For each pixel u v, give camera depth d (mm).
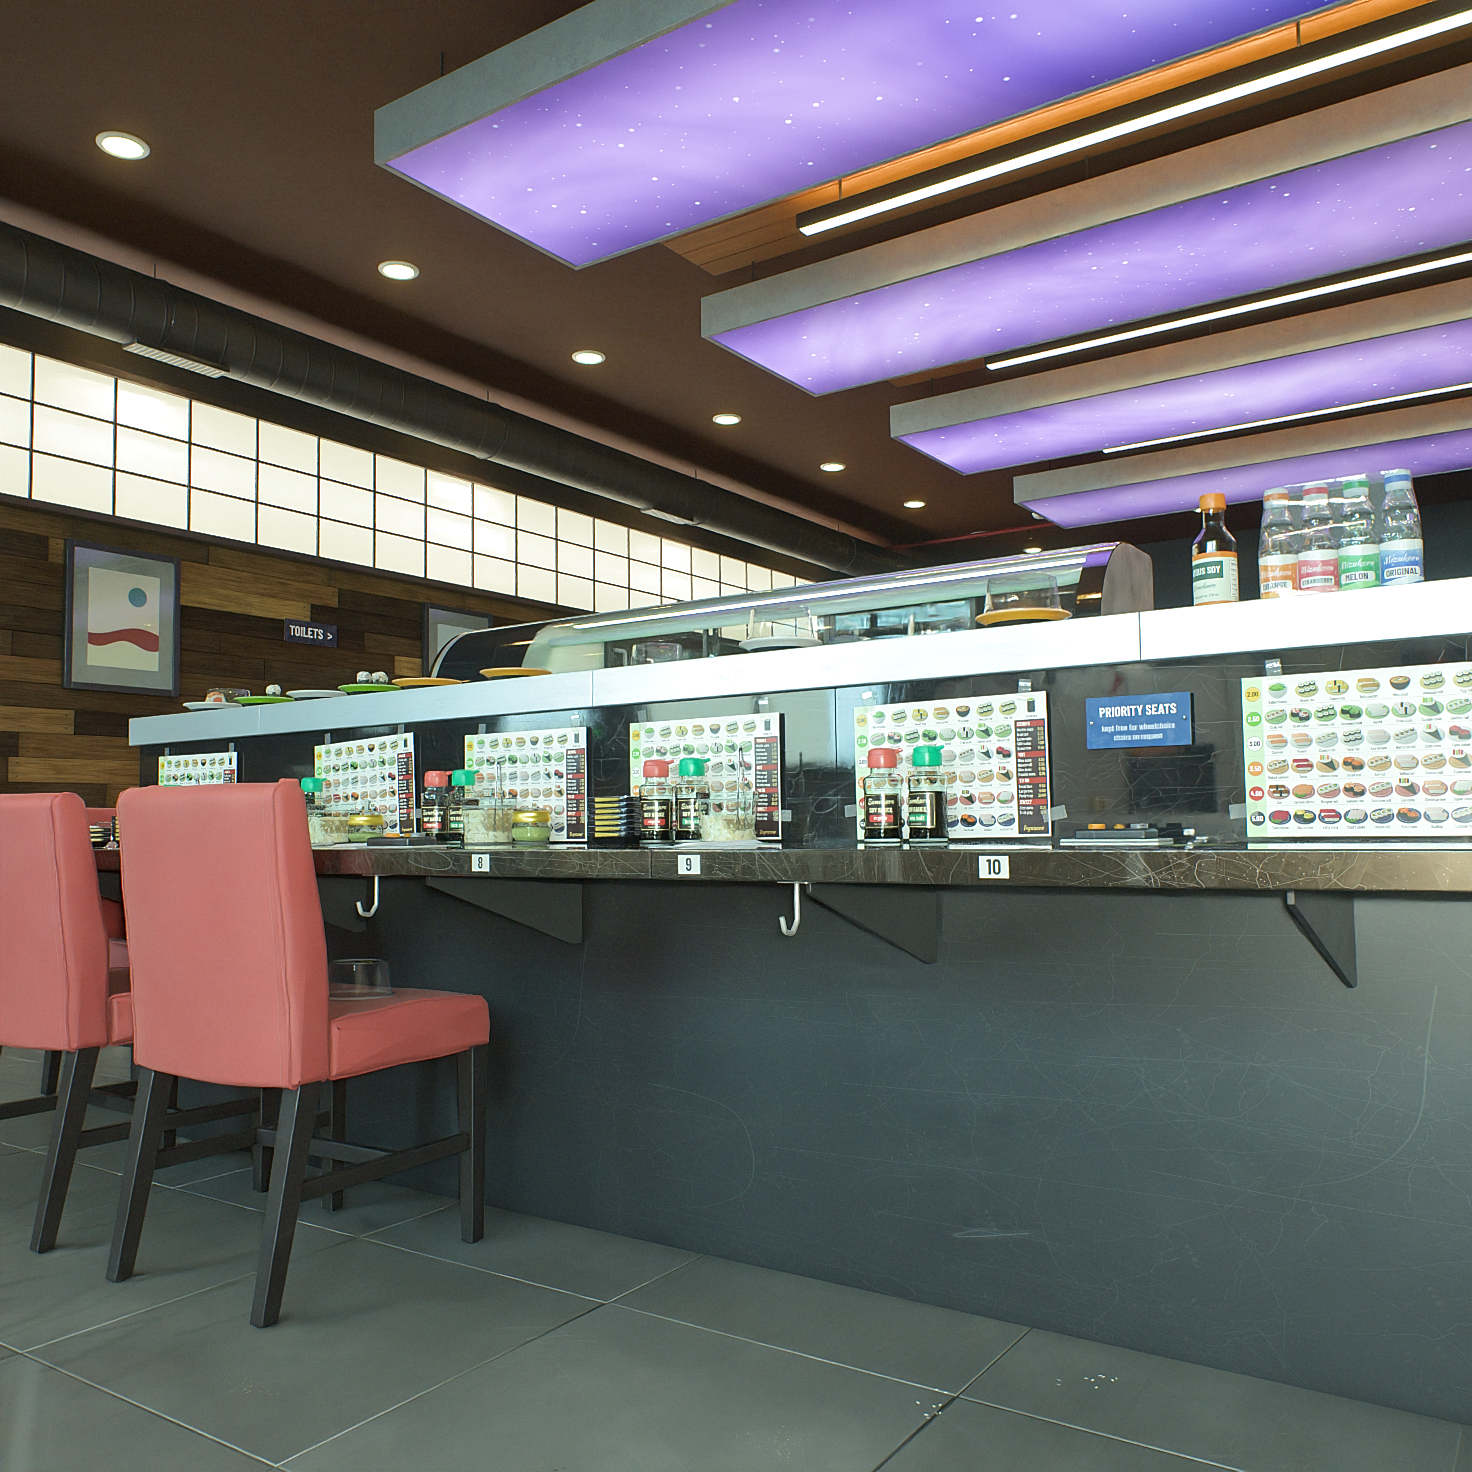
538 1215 2439
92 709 5241
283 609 6025
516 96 3350
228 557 5800
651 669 2313
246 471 5834
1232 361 5420
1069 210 4165
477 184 3812
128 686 5343
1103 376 5739
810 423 7054
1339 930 1548
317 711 2854
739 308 4909
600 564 7898
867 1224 2038
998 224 4307
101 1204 2565
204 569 5698
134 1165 2144
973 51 3187
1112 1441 1531
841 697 2106
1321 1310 1657
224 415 5752
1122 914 1827
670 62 3216
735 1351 1805
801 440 7365
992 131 4065
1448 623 1590
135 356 5465
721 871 1594
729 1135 2197
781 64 3231
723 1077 2209
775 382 6392
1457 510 9005
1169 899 1790
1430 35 3596
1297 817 1689
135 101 3862
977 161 4008
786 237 4782
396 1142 2676
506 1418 1610
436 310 5448
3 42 3567
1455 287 4953
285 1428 1592
